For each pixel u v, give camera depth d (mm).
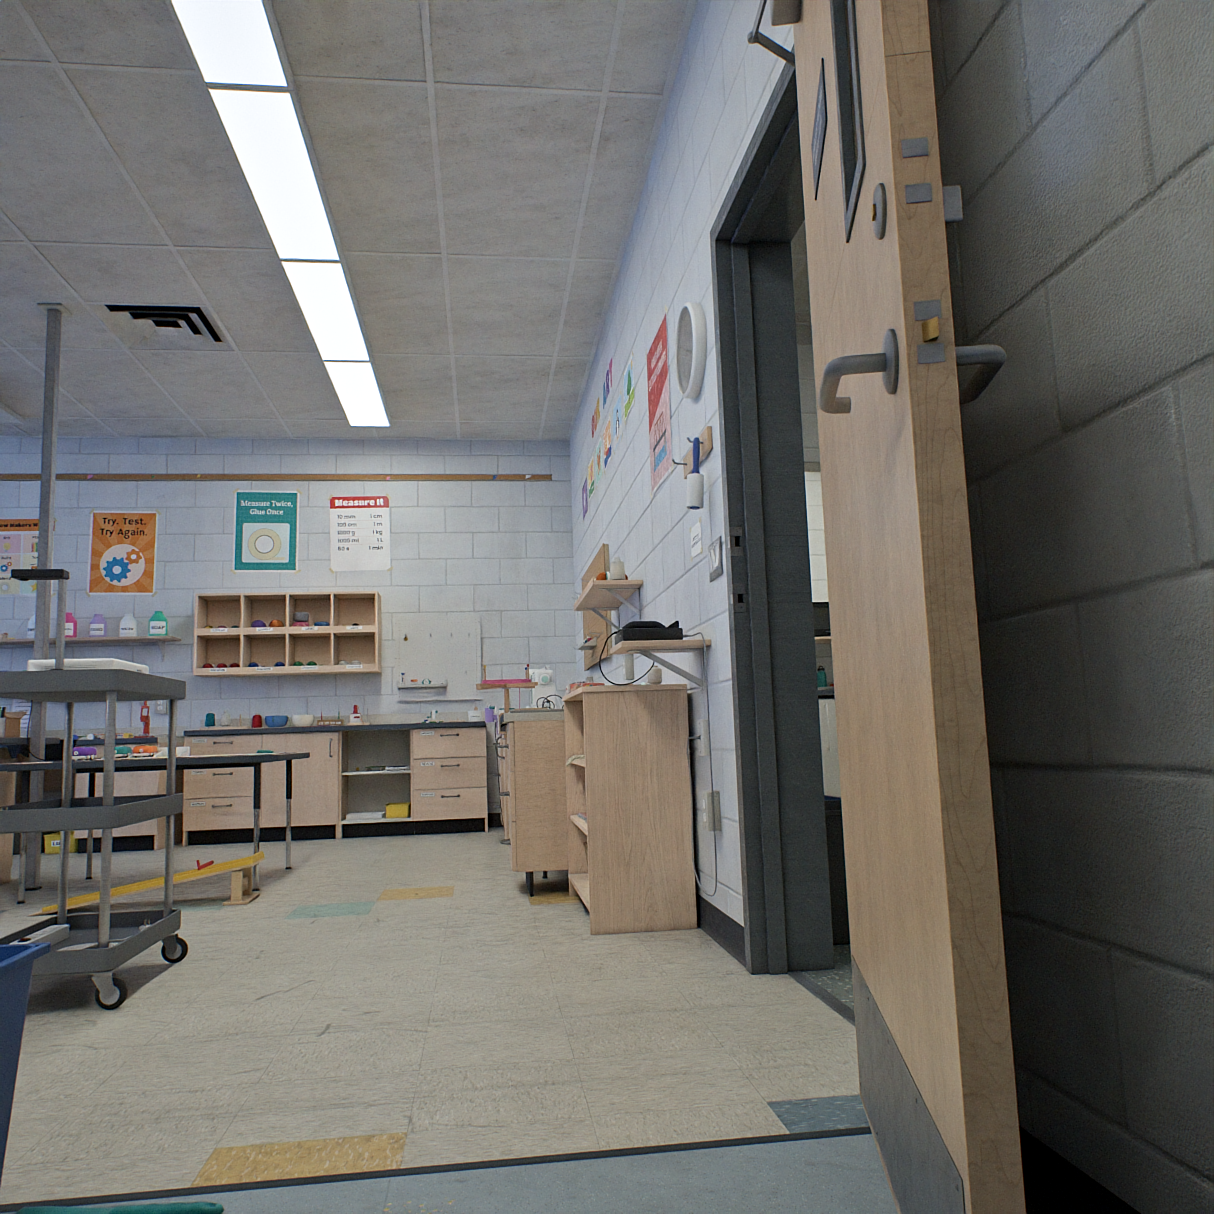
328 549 7205
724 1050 1972
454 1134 1599
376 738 7043
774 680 2682
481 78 3383
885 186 974
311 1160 1518
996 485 1341
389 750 7043
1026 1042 1290
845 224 1261
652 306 3921
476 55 3269
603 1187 1394
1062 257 1182
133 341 5512
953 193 988
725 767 2866
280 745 6605
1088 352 1134
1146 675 1045
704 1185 1390
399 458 7359
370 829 6675
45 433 4902
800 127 1877
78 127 3577
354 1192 1405
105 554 7000
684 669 3422
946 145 1466
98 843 6263
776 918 2582
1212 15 937
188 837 6523
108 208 4116
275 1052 2058
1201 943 972
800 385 5477
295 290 4807
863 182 1117
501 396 6536
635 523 4444
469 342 5628
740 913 2725
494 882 4374
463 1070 1906
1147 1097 1055
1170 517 1005
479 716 6845
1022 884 1293
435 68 3325
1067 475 1179
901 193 927
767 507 2744
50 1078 1943
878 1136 1427
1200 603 965
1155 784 1034
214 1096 1811
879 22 962
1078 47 1144
